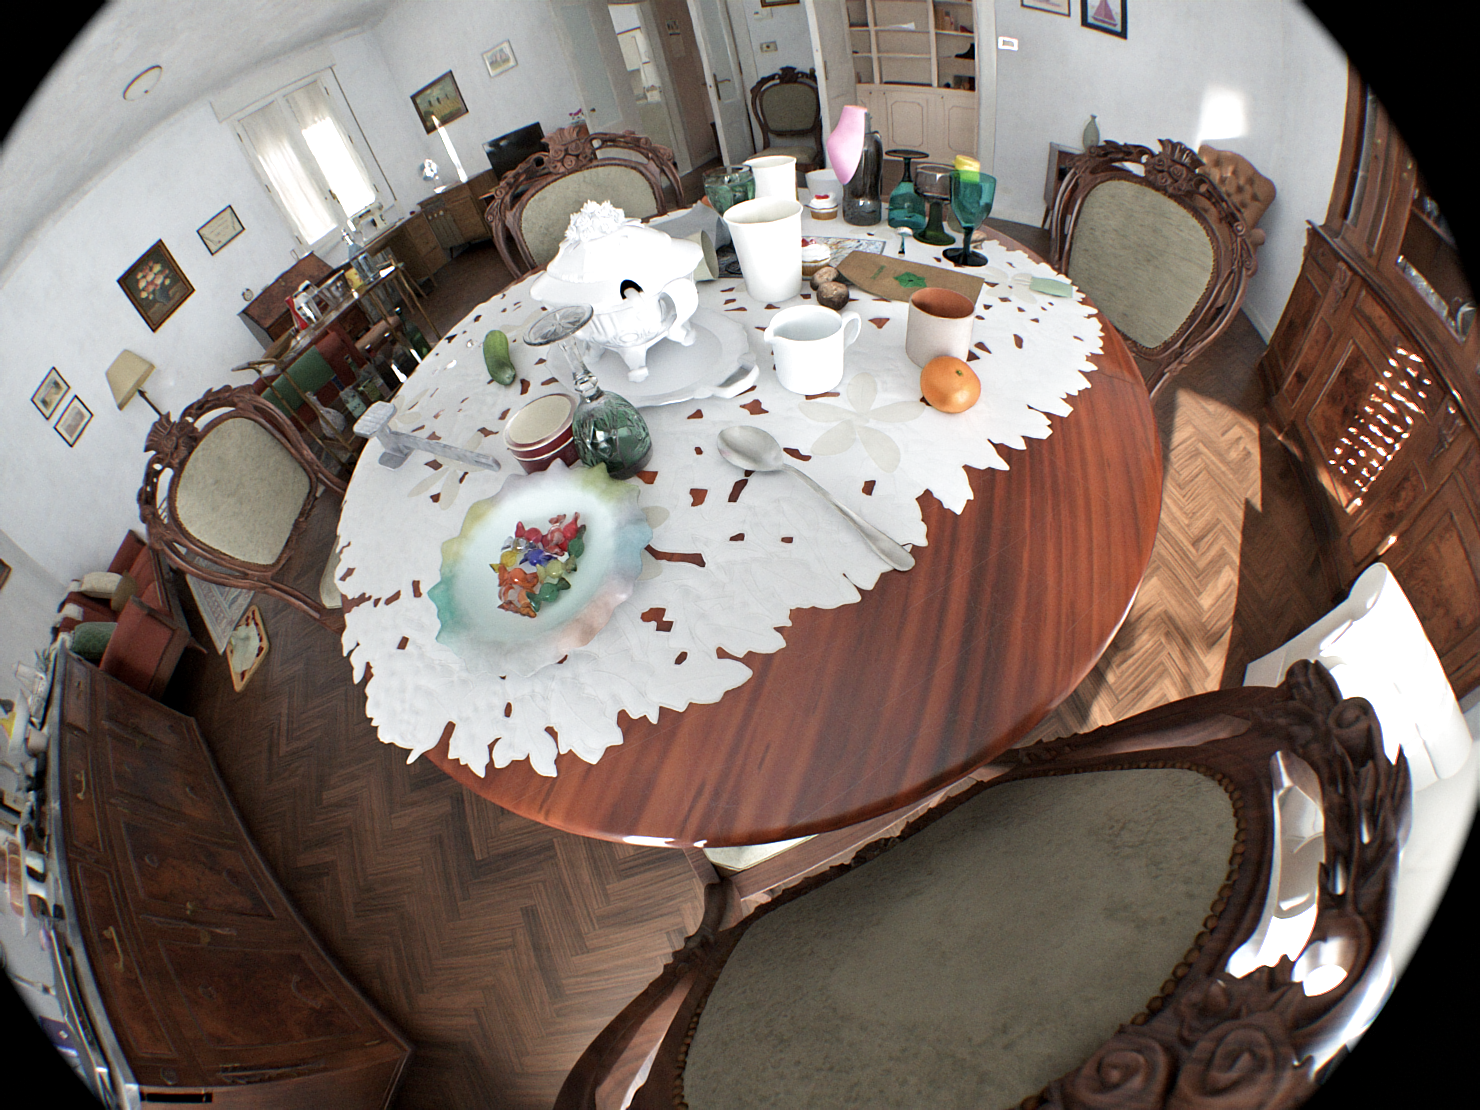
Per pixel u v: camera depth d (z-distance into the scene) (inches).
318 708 53.50
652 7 101.79
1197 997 2.13
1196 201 52.42
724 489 18.48
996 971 5.88
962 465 16.82
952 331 17.63
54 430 43.16
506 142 116.17
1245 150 33.42
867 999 7.07
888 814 21.64
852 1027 6.35
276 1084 9.92
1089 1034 3.21
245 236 85.78
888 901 11.16
